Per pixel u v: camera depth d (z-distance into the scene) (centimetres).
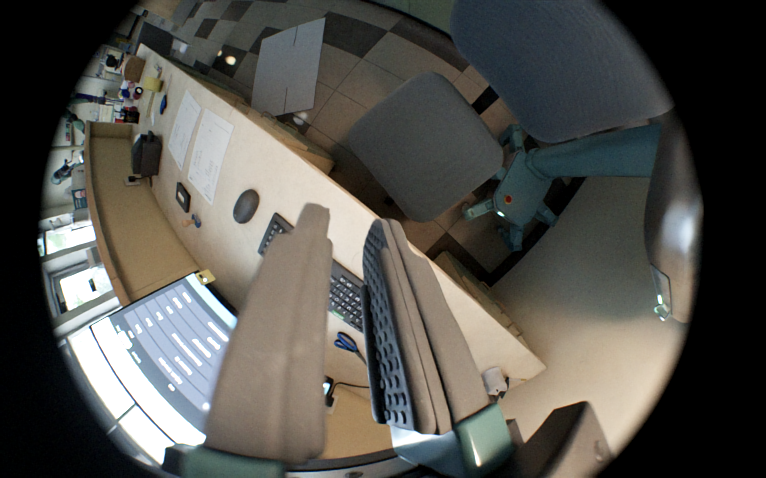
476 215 73.1
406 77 77.9
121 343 10.3
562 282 51.9
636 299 18.1
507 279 86.2
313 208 5.5
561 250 60.8
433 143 46.9
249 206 34.1
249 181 35.3
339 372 51.4
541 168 51.5
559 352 35.6
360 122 49.1
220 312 32.2
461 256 103.9
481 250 100.0
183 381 15.5
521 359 35.9
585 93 10.8
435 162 48.5
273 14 68.5
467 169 46.8
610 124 10.2
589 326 30.6
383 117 46.9
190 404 13.3
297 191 33.6
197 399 14.9
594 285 36.4
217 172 36.6
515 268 85.5
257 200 35.3
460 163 46.8
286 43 78.1
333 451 31.6
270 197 35.4
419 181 51.1
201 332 25.3
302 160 31.5
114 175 32.8
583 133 16.2
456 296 33.7
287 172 32.8
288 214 35.7
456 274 70.2
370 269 6.5
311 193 33.2
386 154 50.5
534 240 82.3
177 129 35.8
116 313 12.2
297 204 34.5
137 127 42.6
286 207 35.3
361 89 84.9
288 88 90.4
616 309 23.9
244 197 33.2
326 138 98.3
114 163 33.8
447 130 44.7
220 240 43.8
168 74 29.4
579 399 18.6
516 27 11.7
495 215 91.9
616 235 33.8
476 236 98.2
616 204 37.0
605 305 28.6
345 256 35.8
